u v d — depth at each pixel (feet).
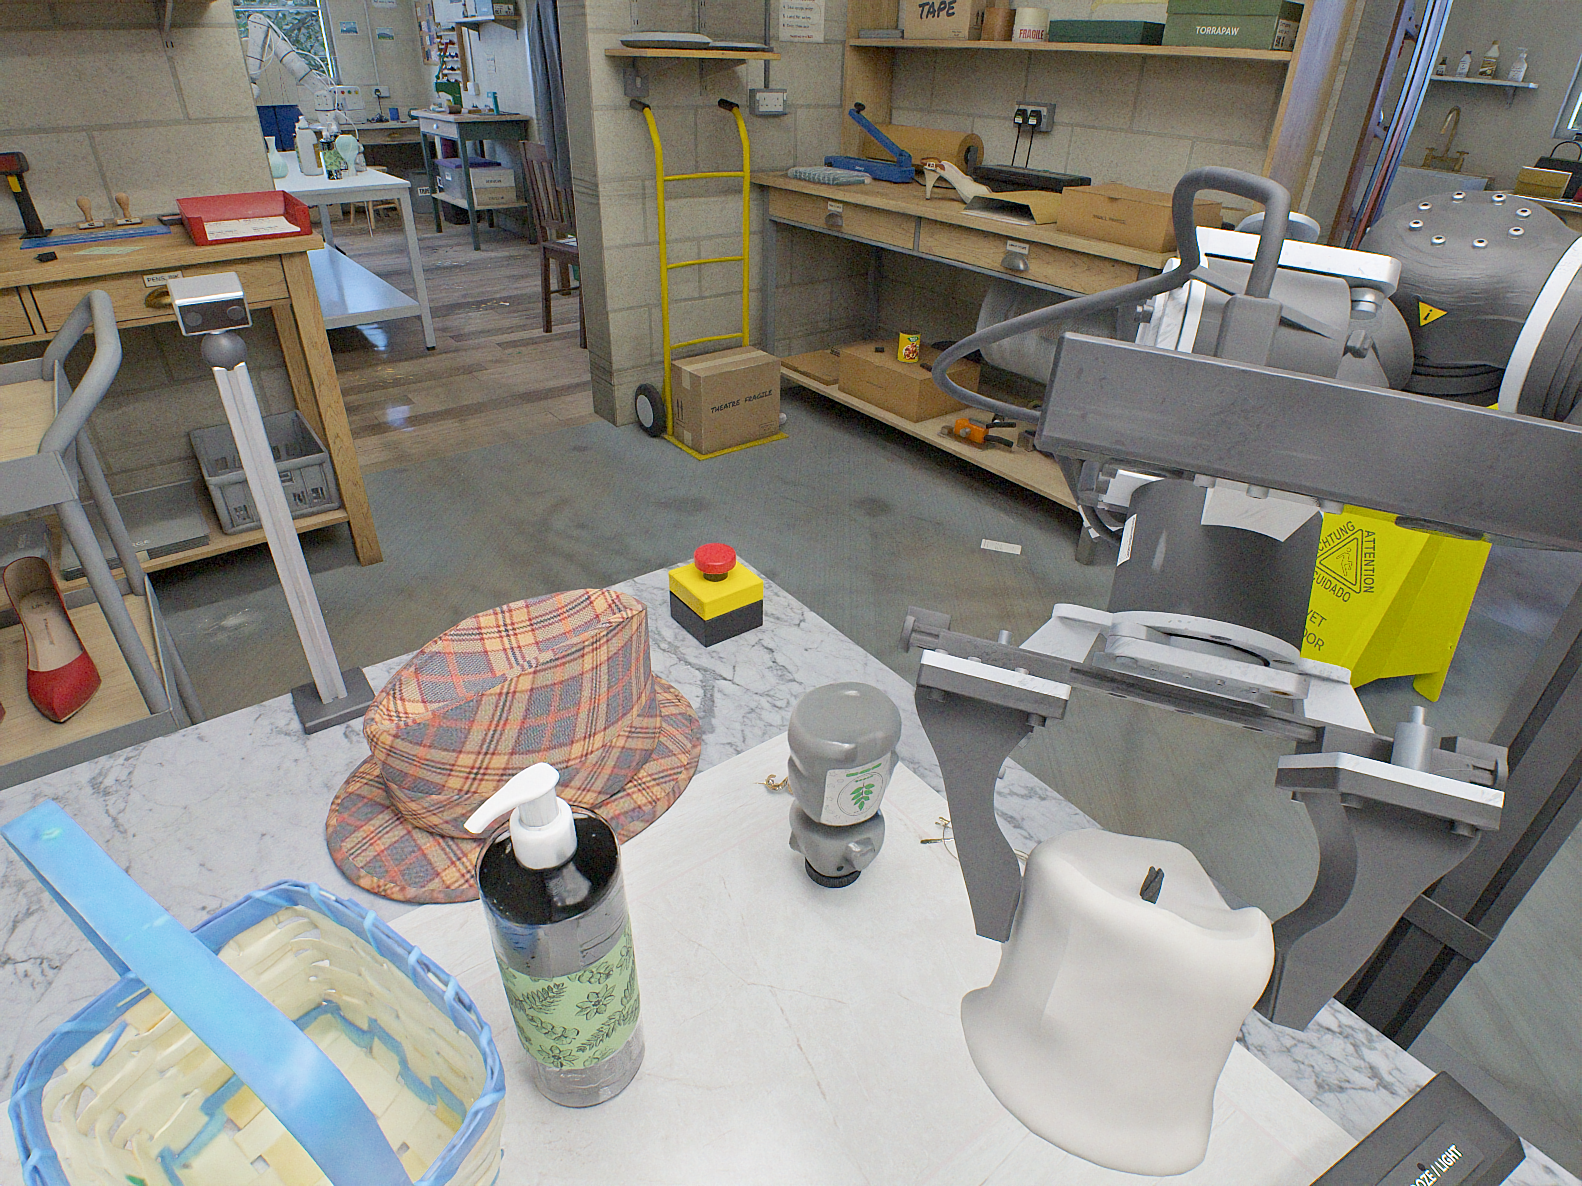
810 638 2.750
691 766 2.197
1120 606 0.832
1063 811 2.144
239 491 7.123
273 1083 0.785
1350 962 0.730
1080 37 8.068
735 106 9.568
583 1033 1.358
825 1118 1.489
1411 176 15.767
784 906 1.871
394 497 9.161
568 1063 1.394
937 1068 1.571
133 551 4.289
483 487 9.426
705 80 9.647
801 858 1.986
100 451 7.670
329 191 11.717
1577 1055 4.171
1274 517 0.743
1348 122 7.452
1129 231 6.943
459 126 19.009
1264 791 5.792
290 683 6.452
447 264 19.110
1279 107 6.882
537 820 1.201
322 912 1.387
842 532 8.781
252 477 1.979
